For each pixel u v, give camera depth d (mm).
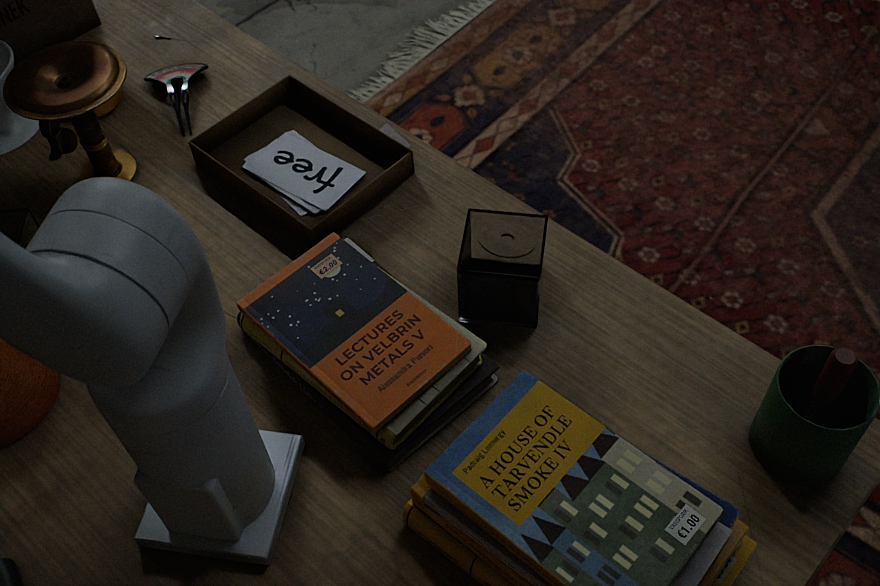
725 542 656
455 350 792
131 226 513
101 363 506
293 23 2394
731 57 2245
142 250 512
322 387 797
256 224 970
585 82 2207
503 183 2012
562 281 909
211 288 581
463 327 822
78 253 494
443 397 801
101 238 502
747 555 698
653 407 819
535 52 2282
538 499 644
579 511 638
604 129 2105
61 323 485
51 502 783
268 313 825
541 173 2026
